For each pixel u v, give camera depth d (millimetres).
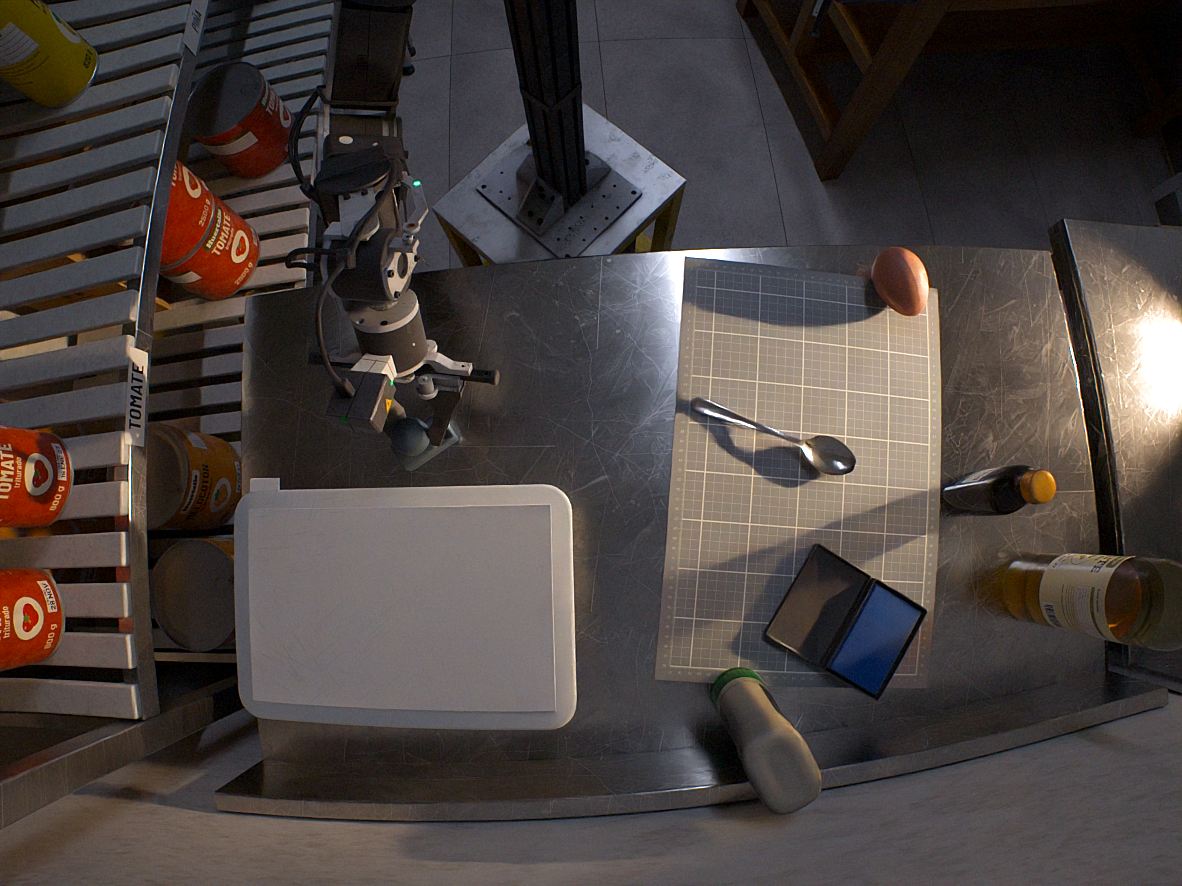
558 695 491
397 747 609
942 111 1642
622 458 641
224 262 879
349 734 610
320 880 403
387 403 470
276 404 649
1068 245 674
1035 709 546
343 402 454
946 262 665
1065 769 446
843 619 615
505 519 506
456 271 664
